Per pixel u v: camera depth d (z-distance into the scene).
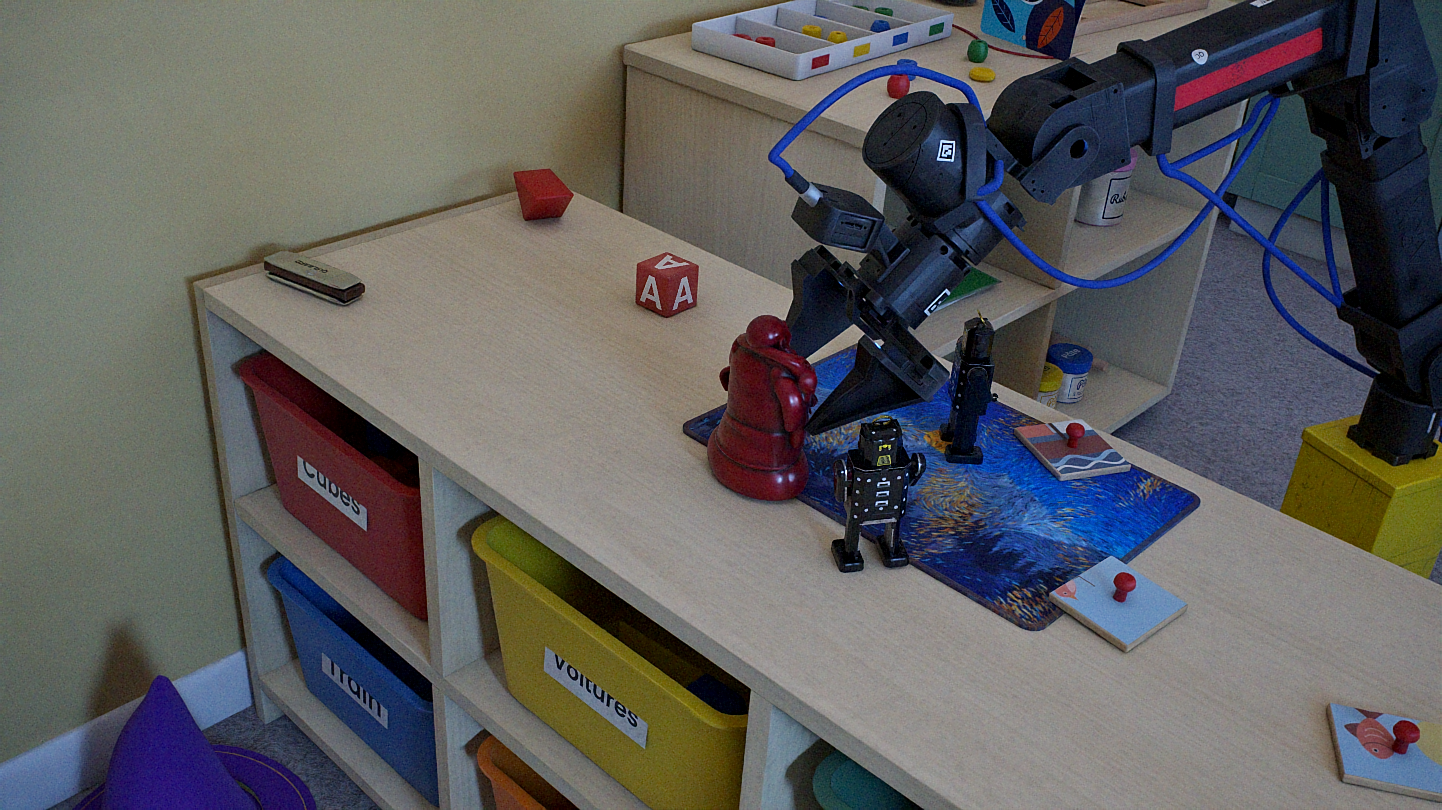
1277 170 2.701
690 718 0.885
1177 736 0.763
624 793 0.996
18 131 1.054
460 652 1.093
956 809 0.709
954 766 0.732
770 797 0.839
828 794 0.806
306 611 1.263
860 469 0.835
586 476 0.956
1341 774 0.739
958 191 0.864
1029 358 1.753
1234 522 0.957
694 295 1.196
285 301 1.162
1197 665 0.818
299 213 1.271
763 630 0.821
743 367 0.912
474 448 0.978
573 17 1.420
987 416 1.061
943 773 0.727
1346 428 1.193
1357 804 0.725
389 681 1.188
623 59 1.474
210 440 1.299
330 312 1.150
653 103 1.475
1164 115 0.885
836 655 0.806
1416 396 1.116
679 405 1.051
